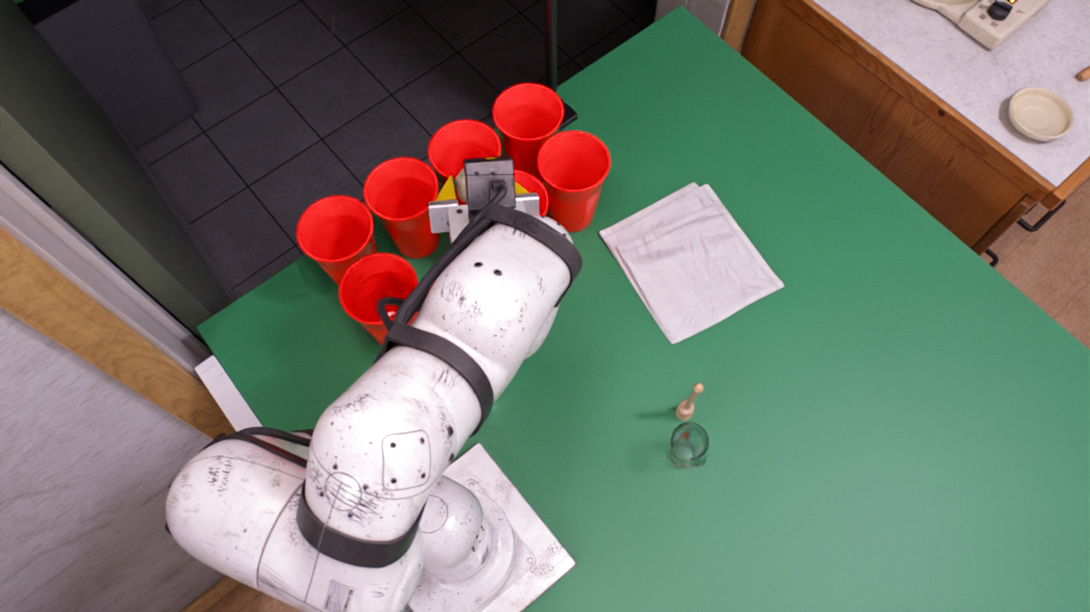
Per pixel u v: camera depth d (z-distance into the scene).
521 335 0.523
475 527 0.672
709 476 0.966
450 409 0.471
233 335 1.048
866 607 0.902
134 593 1.433
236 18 2.443
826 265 1.085
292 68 2.359
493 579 0.832
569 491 0.960
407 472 0.428
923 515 0.945
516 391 1.013
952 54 1.217
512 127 1.106
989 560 0.923
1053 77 1.197
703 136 1.175
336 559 0.440
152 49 2.031
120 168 1.434
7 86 0.872
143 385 0.966
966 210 1.290
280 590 0.468
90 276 0.842
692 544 0.933
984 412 0.997
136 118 2.155
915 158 1.310
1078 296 2.031
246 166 2.215
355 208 0.990
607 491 0.960
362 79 2.340
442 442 0.455
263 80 2.341
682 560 0.926
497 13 2.443
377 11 2.450
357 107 2.297
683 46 1.247
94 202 0.922
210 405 1.108
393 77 2.342
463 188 0.812
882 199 1.128
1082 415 0.994
